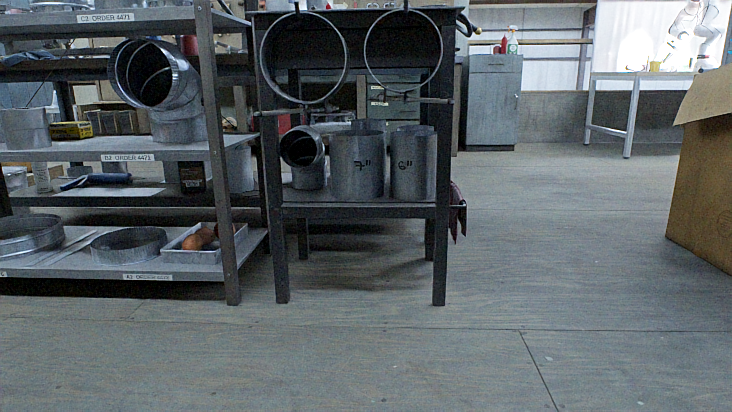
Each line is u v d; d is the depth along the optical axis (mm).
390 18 1170
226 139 1536
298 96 1642
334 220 2318
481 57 4039
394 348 1222
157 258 1551
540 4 18148
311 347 1232
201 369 1143
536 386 1061
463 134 4412
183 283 1628
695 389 1035
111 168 2372
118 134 1740
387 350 1214
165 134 1471
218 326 1342
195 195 2036
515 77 4069
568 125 4719
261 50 1137
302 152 1625
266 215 1807
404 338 1268
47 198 2054
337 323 1351
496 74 4072
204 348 1233
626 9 4264
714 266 1694
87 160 1356
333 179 1436
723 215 1644
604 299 1464
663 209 2416
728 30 2335
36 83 5865
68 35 1679
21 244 1567
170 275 1450
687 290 1511
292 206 1374
